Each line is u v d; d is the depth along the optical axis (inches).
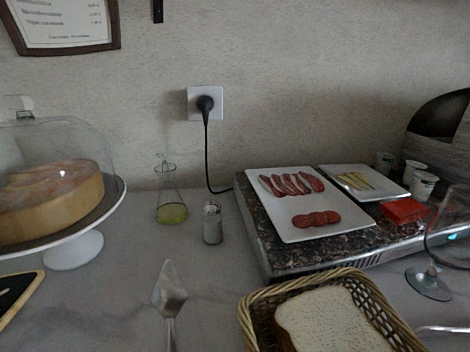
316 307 8.77
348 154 26.00
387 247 11.89
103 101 18.85
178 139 21.94
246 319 8.22
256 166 24.65
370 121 24.50
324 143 24.77
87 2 14.55
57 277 11.44
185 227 17.63
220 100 19.42
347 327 7.63
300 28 18.70
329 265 11.17
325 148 25.08
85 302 10.13
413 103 24.36
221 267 13.71
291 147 24.32
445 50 21.73
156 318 9.89
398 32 19.95
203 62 19.06
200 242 15.98
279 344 8.29
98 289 11.10
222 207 20.59
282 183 18.50
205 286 12.21
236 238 16.49
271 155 24.35
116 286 11.53
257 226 14.03
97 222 10.54
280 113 22.42
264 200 15.72
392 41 20.33
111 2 14.65
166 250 15.00
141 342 8.53
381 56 20.98
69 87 17.47
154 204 20.82
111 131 20.31
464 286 10.87
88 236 14.18
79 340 8.28
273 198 16.61
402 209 13.86
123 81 18.45
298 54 19.91
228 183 25.01
